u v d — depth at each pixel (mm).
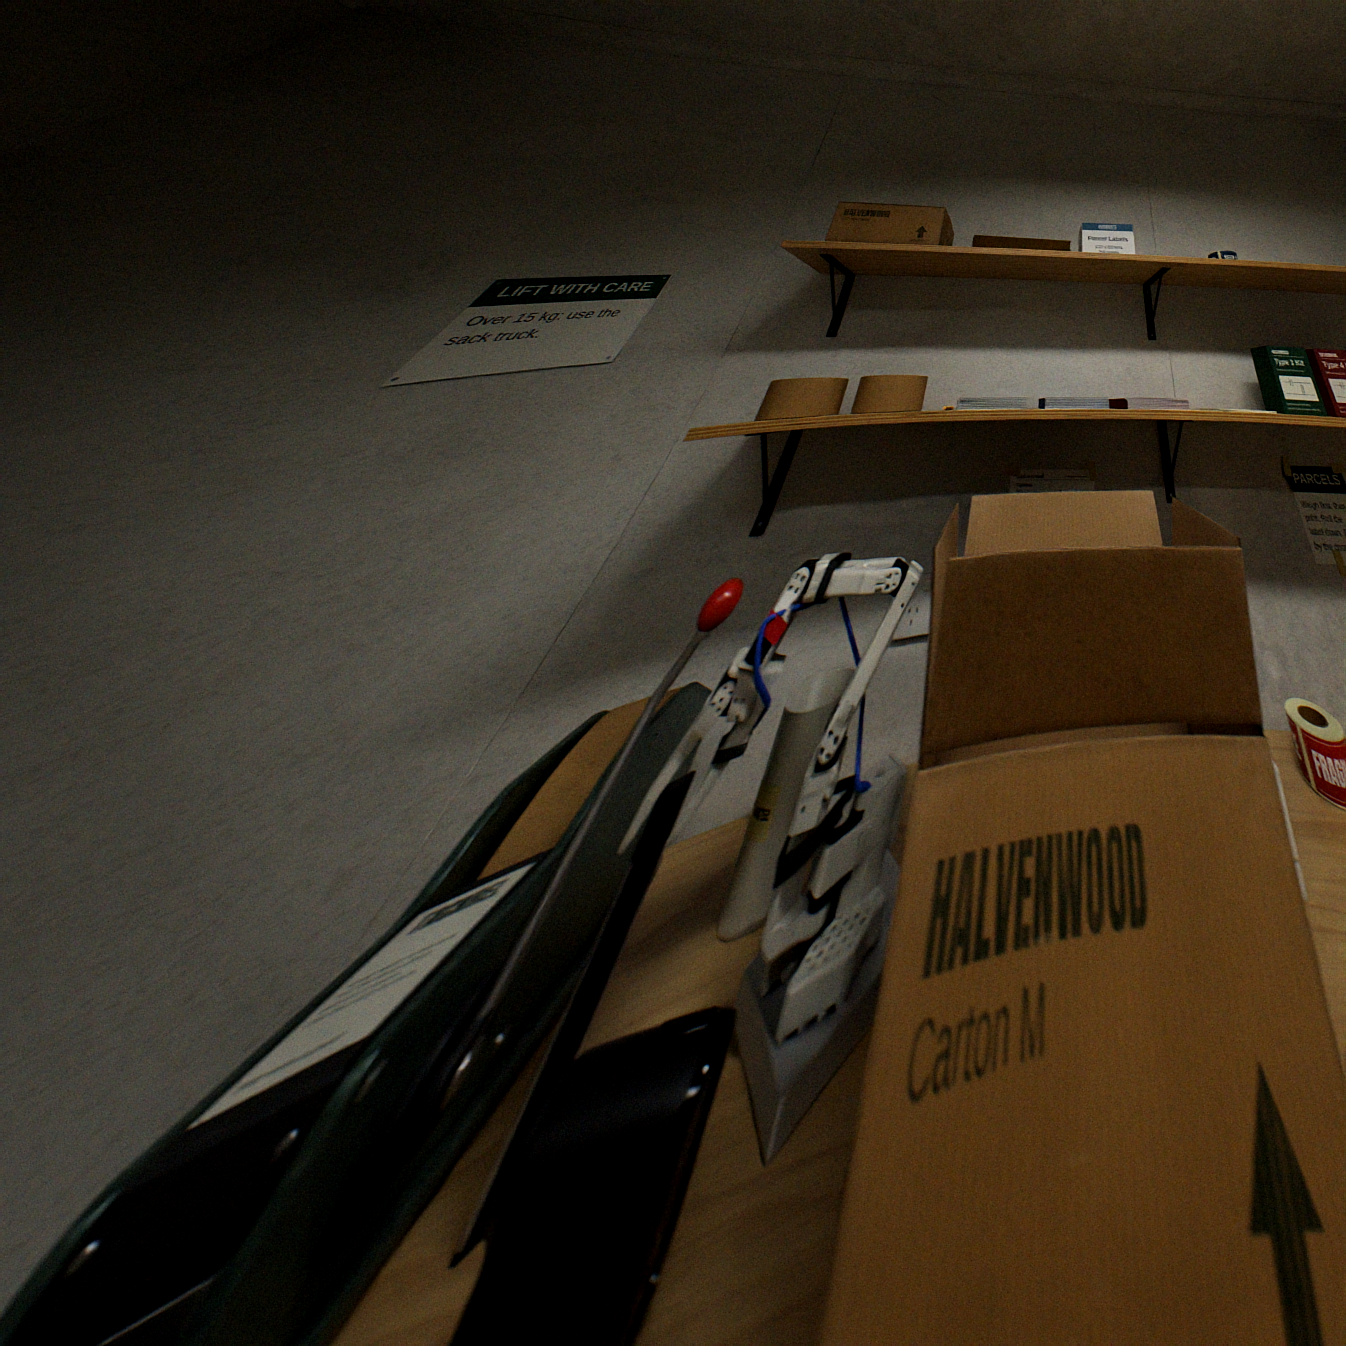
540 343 1017
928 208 1067
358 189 1164
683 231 1176
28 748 803
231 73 1284
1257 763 469
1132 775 451
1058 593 473
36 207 1109
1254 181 1555
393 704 803
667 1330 458
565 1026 540
